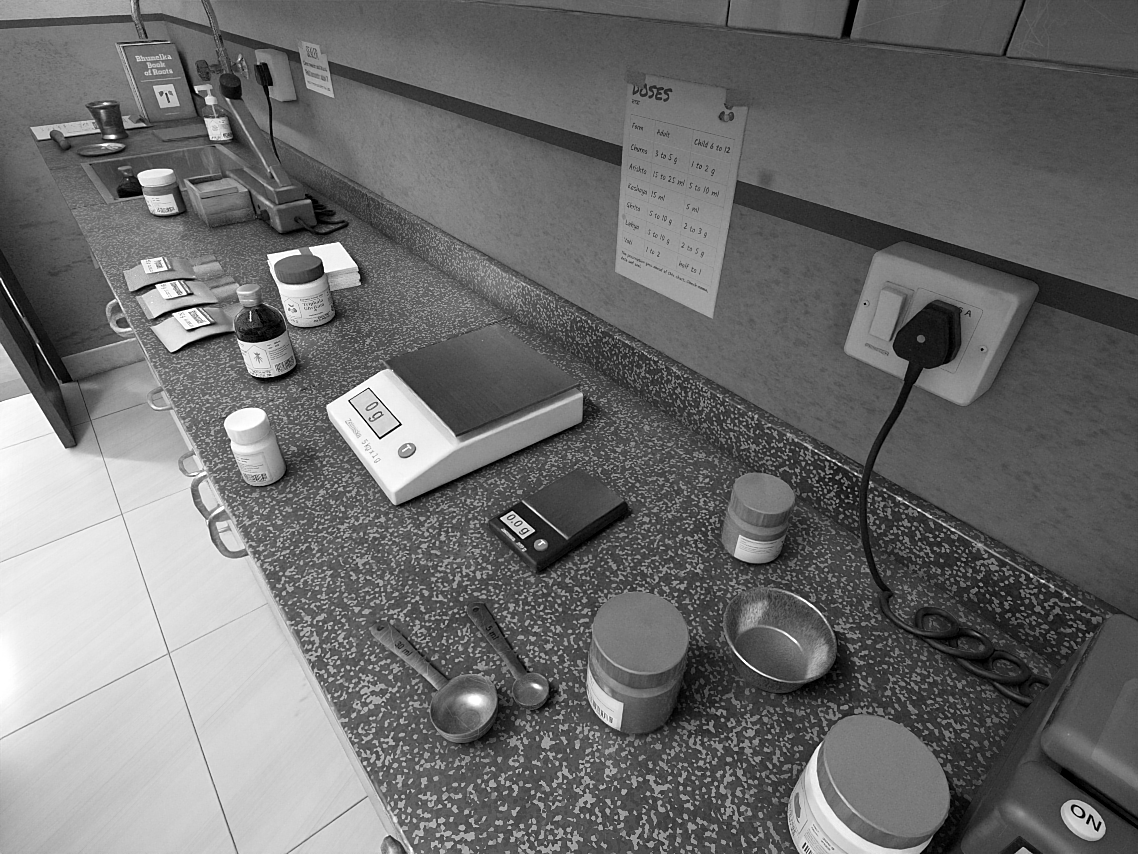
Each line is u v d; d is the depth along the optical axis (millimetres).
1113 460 446
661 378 769
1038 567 508
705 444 743
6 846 1180
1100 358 429
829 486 629
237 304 1017
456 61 887
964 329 455
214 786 1273
